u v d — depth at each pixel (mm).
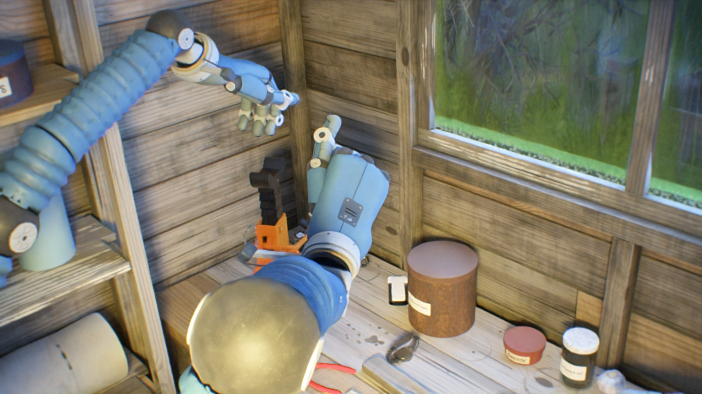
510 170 1493
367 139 1844
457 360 1517
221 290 556
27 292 1311
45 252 1367
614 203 1333
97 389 1554
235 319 528
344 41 1776
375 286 1782
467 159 1572
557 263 1523
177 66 1206
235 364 523
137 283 1427
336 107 1885
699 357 1339
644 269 1362
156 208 1775
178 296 1777
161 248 1822
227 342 524
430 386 1441
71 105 1026
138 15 1585
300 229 2068
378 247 1967
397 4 1530
